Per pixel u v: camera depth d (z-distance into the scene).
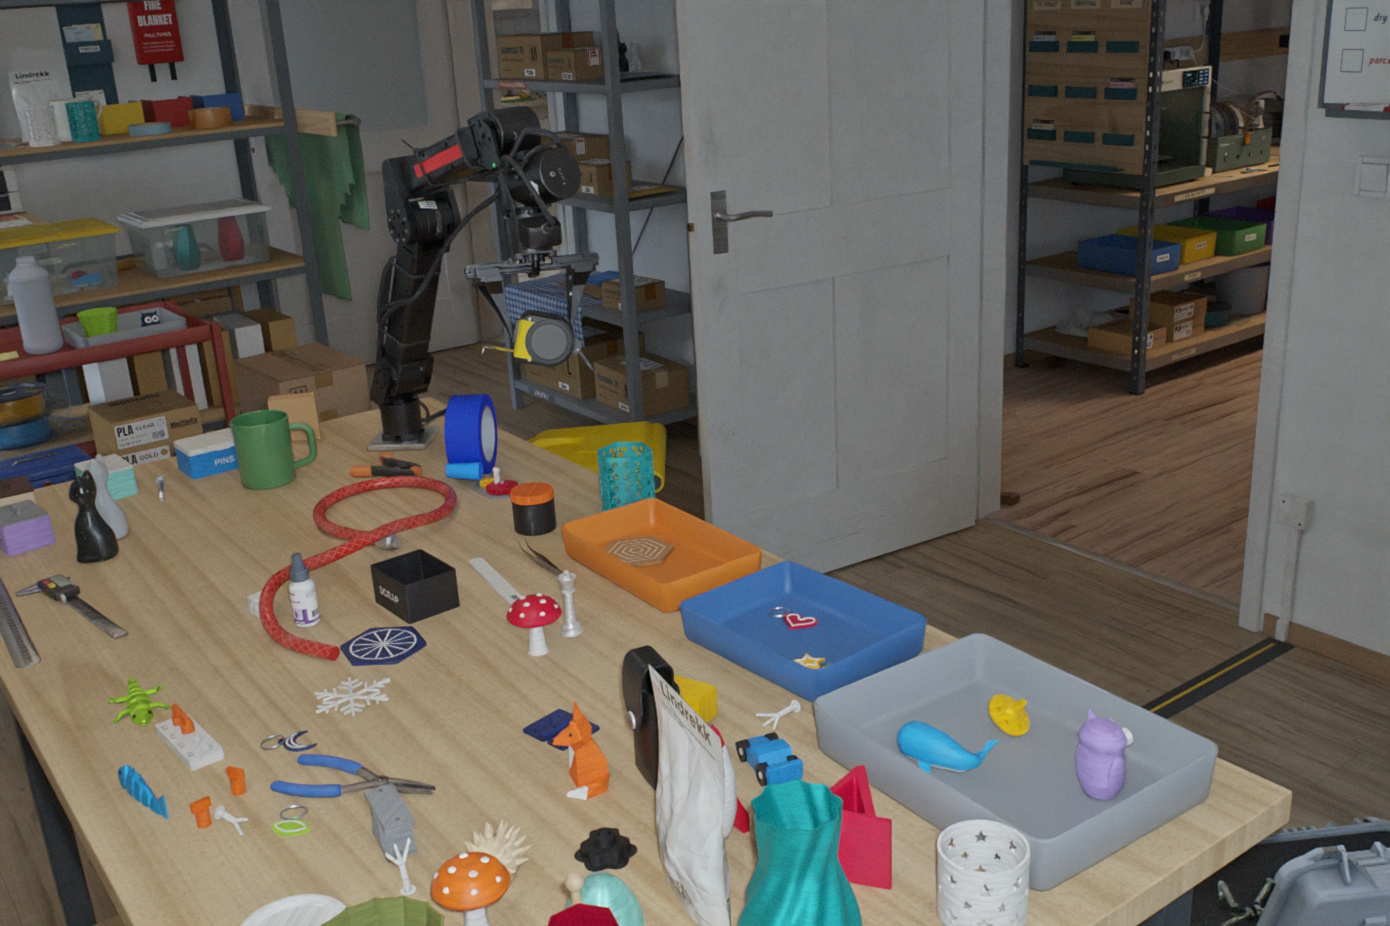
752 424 3.455
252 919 1.005
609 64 4.230
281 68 3.565
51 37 5.174
